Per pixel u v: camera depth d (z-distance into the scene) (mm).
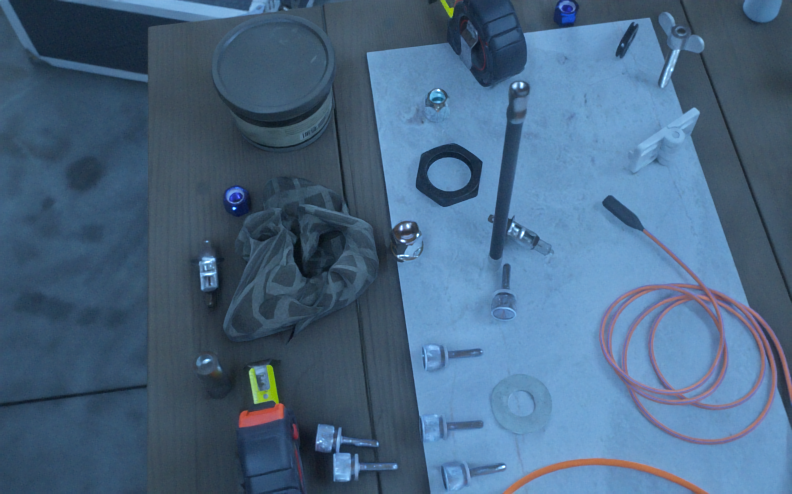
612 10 758
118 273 1568
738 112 704
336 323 633
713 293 625
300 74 662
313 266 646
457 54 736
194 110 726
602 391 600
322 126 699
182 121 721
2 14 1862
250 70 665
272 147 695
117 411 1450
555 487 572
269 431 526
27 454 1422
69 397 1477
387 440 593
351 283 612
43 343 1511
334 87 731
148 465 591
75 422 1444
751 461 574
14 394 1470
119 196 1642
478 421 585
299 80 659
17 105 1749
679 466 575
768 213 661
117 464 1409
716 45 736
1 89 1769
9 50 1815
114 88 1759
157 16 1571
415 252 635
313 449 592
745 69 723
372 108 720
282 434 525
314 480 582
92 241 1600
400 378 612
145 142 1696
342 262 607
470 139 699
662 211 662
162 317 641
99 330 1518
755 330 613
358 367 617
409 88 724
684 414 590
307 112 664
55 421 1446
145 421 1440
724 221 659
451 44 738
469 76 727
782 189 670
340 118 716
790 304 627
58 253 1591
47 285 1562
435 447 587
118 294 1548
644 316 621
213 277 642
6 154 1695
